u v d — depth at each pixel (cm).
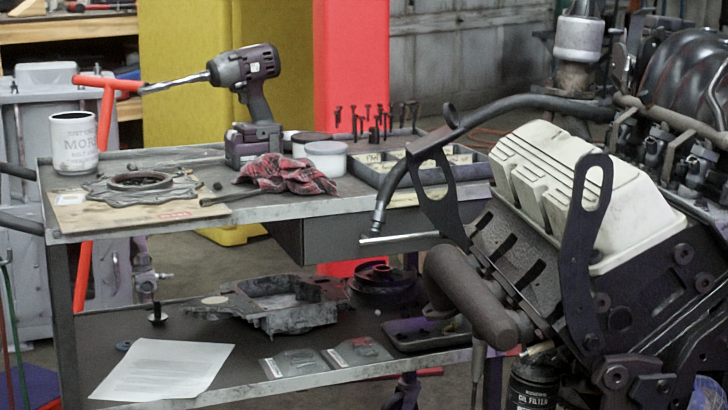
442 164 136.1
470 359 201.2
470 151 205.1
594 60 138.6
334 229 182.6
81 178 196.8
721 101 116.7
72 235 165.1
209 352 200.9
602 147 140.6
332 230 182.6
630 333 108.4
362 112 273.3
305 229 180.5
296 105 416.9
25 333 308.2
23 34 431.6
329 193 183.0
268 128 202.8
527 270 121.1
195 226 172.4
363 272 235.6
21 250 300.7
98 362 196.5
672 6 738.9
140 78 485.4
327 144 199.9
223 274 377.7
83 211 172.5
